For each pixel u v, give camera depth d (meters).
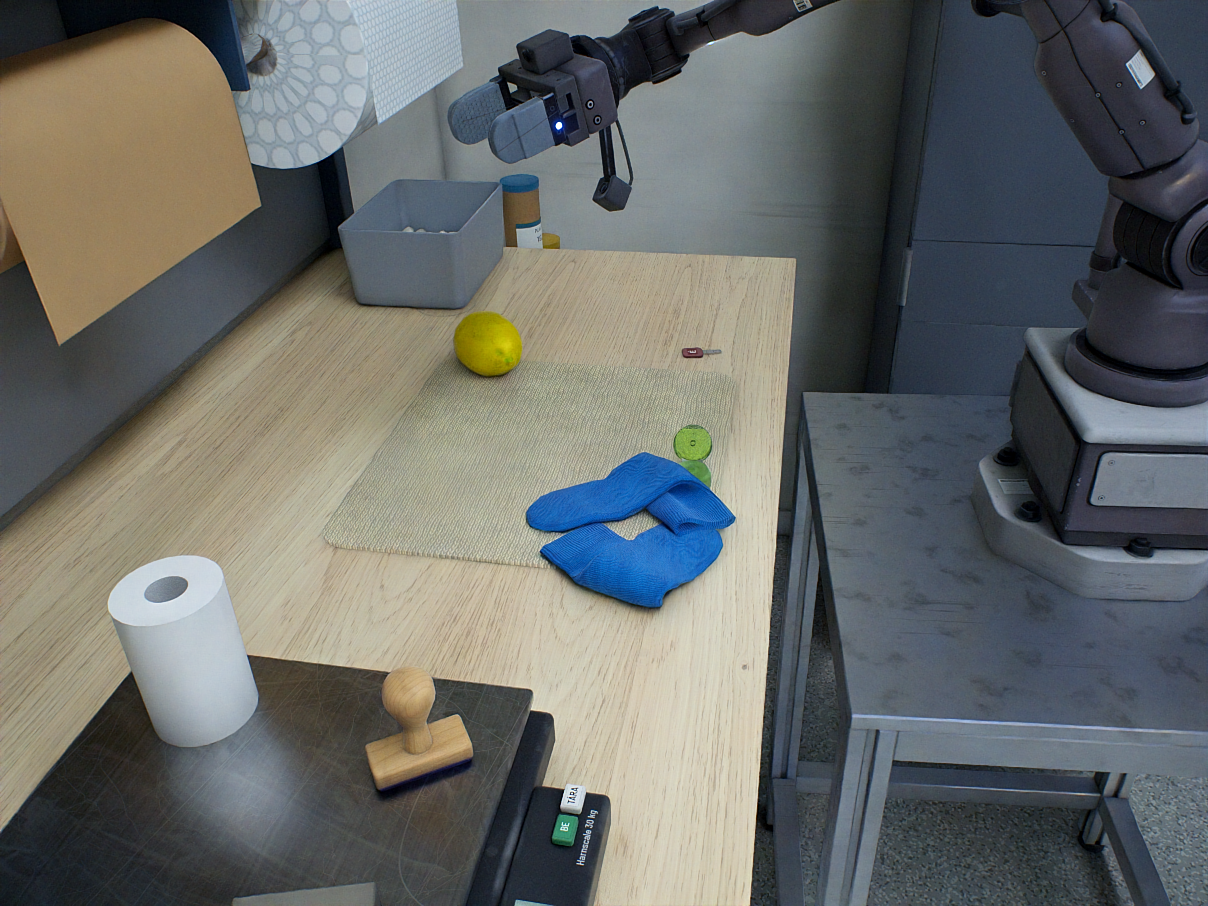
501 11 1.878
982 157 1.414
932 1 1.456
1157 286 0.857
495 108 0.858
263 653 0.793
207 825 0.597
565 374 1.169
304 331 1.303
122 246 0.744
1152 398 0.870
